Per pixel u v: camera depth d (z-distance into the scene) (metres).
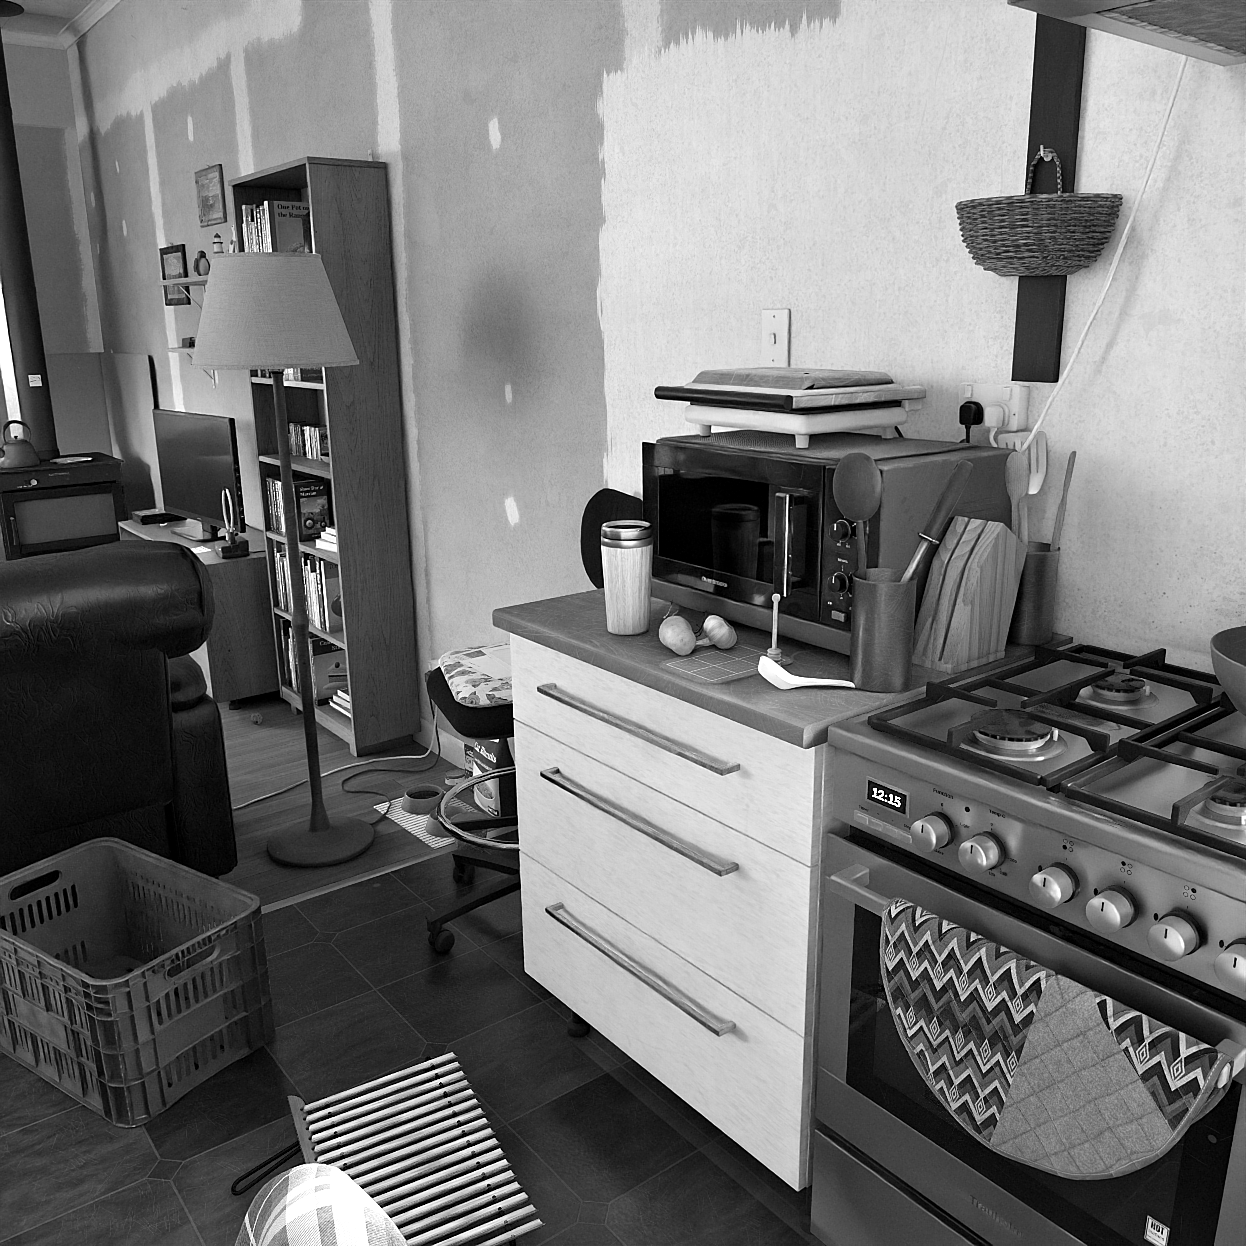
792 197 2.087
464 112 2.921
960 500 1.682
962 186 1.799
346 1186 0.646
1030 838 1.215
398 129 3.211
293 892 2.813
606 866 1.892
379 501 3.494
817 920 1.523
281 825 3.187
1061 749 1.340
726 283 2.265
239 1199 1.823
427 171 3.123
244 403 4.611
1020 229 1.588
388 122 3.251
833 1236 1.584
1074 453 1.671
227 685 4.067
